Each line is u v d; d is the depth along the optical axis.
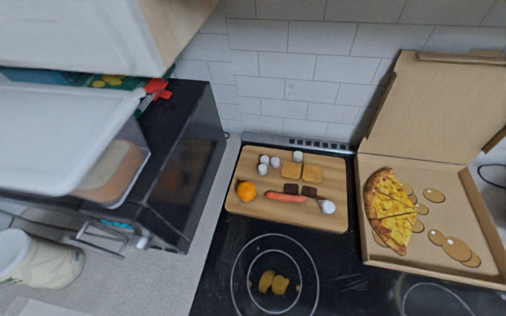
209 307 0.506
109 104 0.324
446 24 0.431
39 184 0.243
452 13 0.415
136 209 0.358
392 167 0.712
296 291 0.518
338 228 0.586
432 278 0.522
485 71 0.471
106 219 0.369
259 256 0.568
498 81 0.480
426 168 0.702
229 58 0.582
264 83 0.626
